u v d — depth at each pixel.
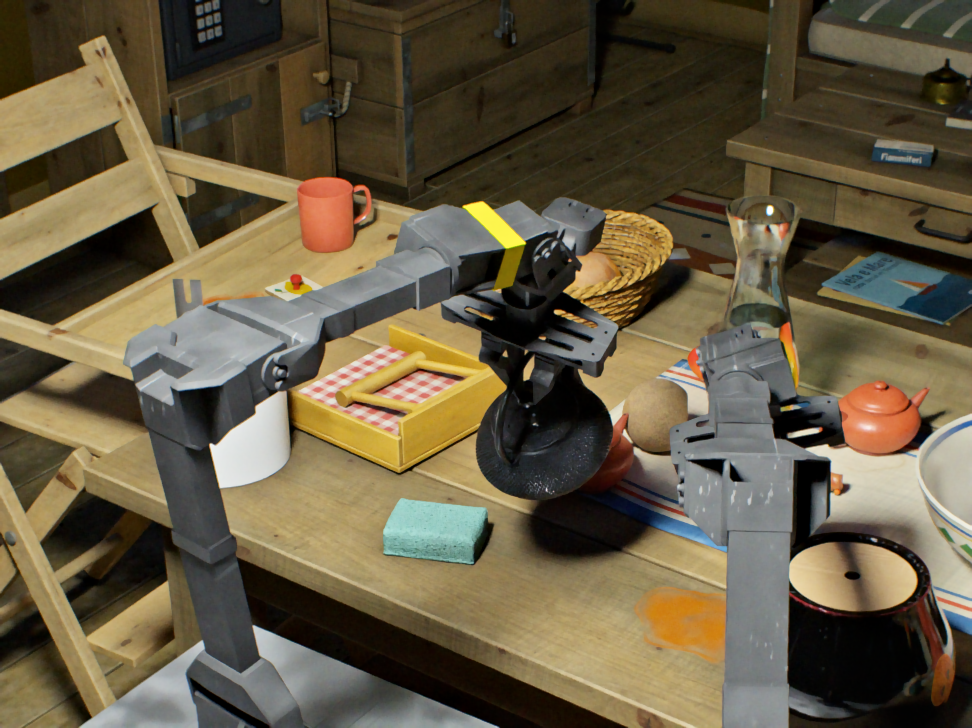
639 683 1.690
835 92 3.919
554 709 1.832
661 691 1.680
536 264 1.517
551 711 1.836
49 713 2.926
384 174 4.630
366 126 4.596
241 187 2.705
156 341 1.320
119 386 2.572
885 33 4.417
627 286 2.225
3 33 4.280
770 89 4.649
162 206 2.775
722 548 1.873
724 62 5.482
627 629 1.760
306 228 2.491
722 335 1.603
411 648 1.924
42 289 4.222
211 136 4.196
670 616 1.776
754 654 1.272
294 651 1.786
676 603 1.794
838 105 3.854
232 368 1.282
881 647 1.574
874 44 4.442
